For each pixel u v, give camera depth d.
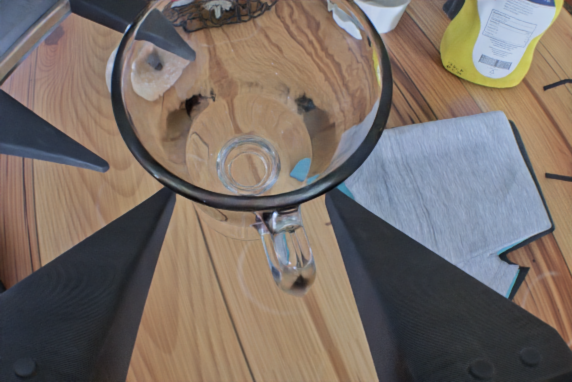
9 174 0.328
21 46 0.184
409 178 0.298
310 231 0.305
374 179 0.309
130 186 0.322
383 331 0.072
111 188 0.321
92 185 0.322
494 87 0.372
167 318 0.275
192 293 0.284
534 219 0.282
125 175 0.326
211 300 0.282
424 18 0.416
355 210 0.118
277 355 0.265
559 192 0.319
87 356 0.055
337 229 0.116
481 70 0.352
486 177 0.297
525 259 0.291
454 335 0.063
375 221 0.110
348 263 0.102
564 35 0.425
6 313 0.060
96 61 0.388
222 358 0.263
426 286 0.079
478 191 0.291
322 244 0.301
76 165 0.172
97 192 0.319
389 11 0.366
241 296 0.283
